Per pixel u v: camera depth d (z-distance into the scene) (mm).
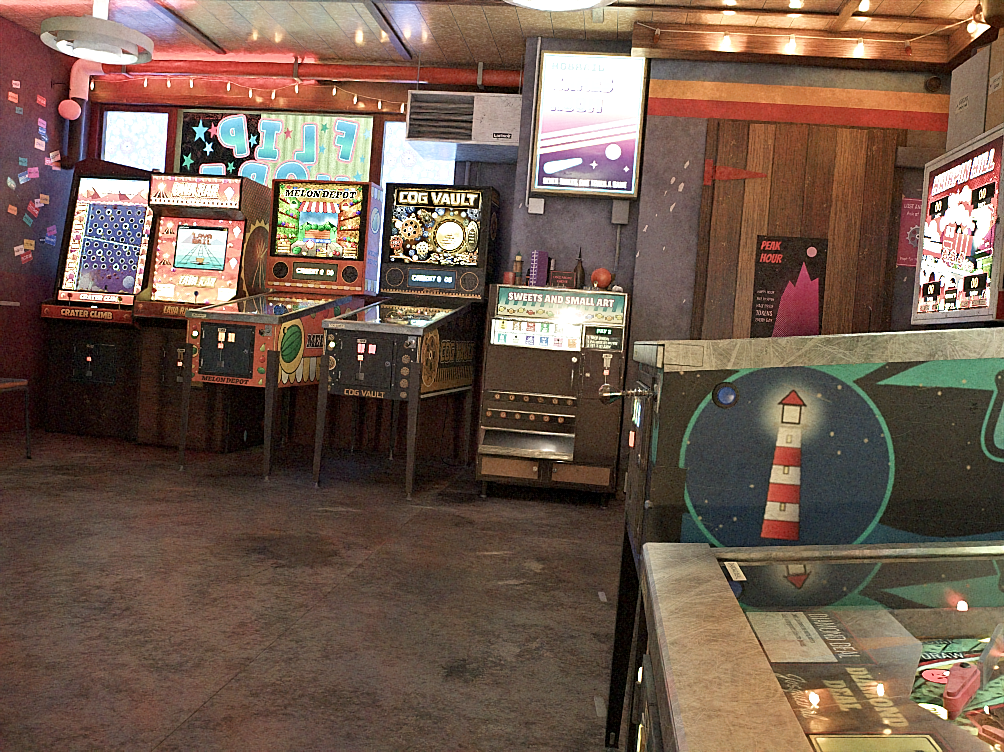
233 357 4799
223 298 5679
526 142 5223
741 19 4639
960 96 3275
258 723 1921
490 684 2245
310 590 2917
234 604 2710
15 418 5904
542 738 1959
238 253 5687
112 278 5979
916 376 1254
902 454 1261
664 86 4962
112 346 5871
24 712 1867
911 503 1262
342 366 4656
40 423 6183
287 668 2243
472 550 3632
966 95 3221
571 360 4711
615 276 5189
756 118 4906
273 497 4391
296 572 3114
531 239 5242
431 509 4402
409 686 2193
